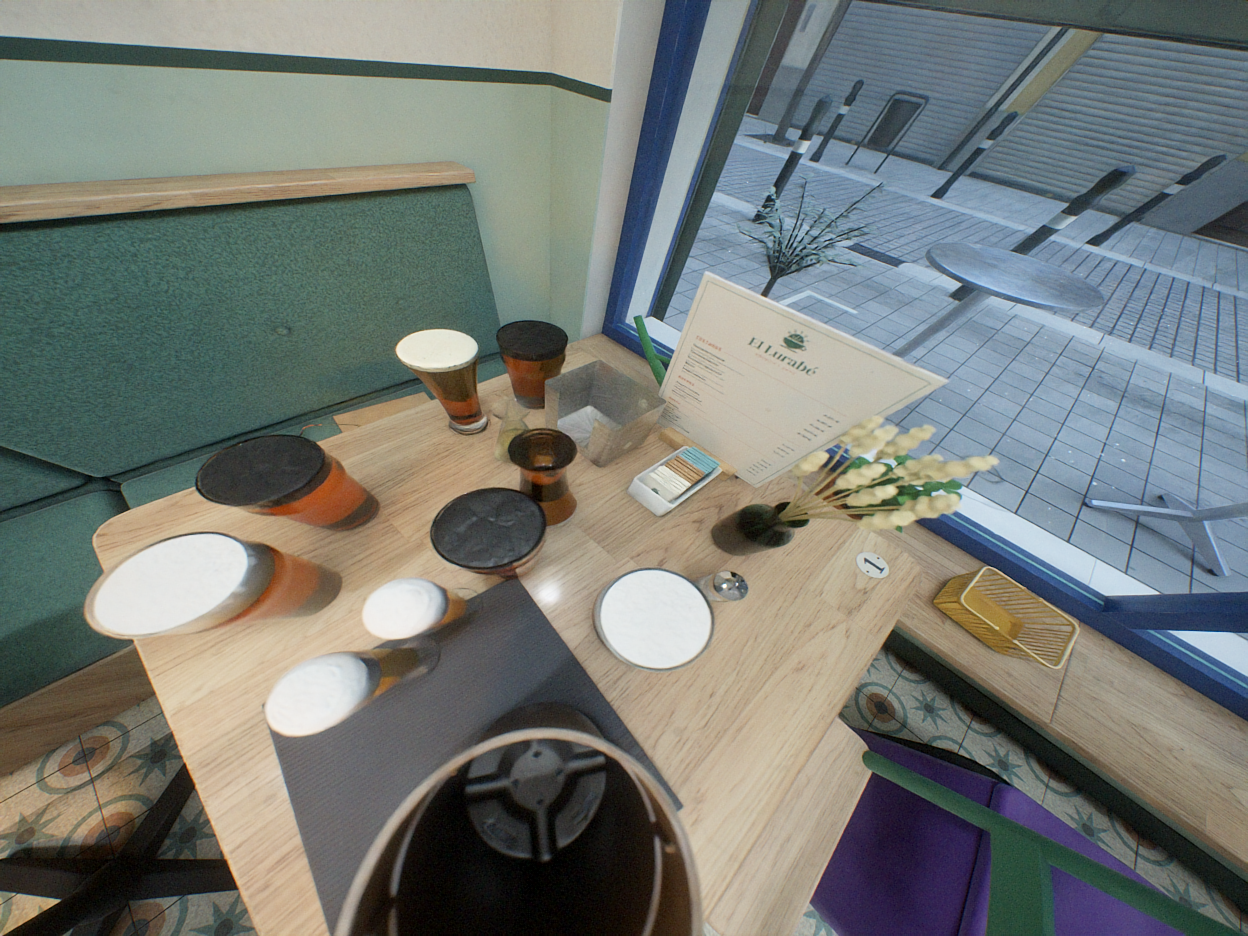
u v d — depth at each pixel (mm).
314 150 530
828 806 508
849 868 604
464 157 649
